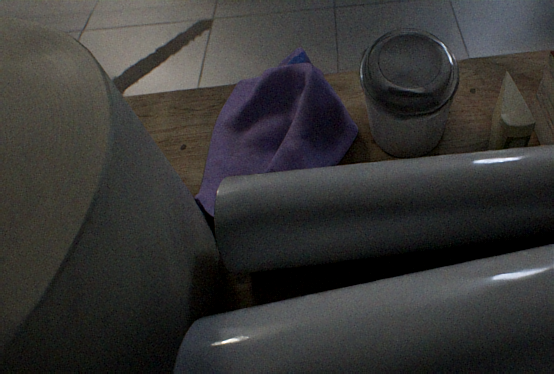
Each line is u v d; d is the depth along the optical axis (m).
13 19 0.319
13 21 0.317
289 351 0.260
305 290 0.404
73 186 0.234
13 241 0.214
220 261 0.420
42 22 0.986
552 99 0.472
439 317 0.273
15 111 0.265
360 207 0.352
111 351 0.248
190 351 0.261
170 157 0.494
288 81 0.496
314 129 0.471
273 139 0.484
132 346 0.267
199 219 0.397
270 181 0.360
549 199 0.367
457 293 0.284
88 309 0.227
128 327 0.261
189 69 0.900
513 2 1.058
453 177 0.363
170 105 0.542
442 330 0.269
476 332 0.269
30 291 0.199
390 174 0.364
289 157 0.456
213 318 0.290
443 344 0.266
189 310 0.336
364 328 0.268
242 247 0.349
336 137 0.498
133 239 0.264
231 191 0.352
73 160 0.244
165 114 0.532
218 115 0.528
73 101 0.271
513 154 0.382
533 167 0.371
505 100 0.445
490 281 0.291
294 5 1.038
